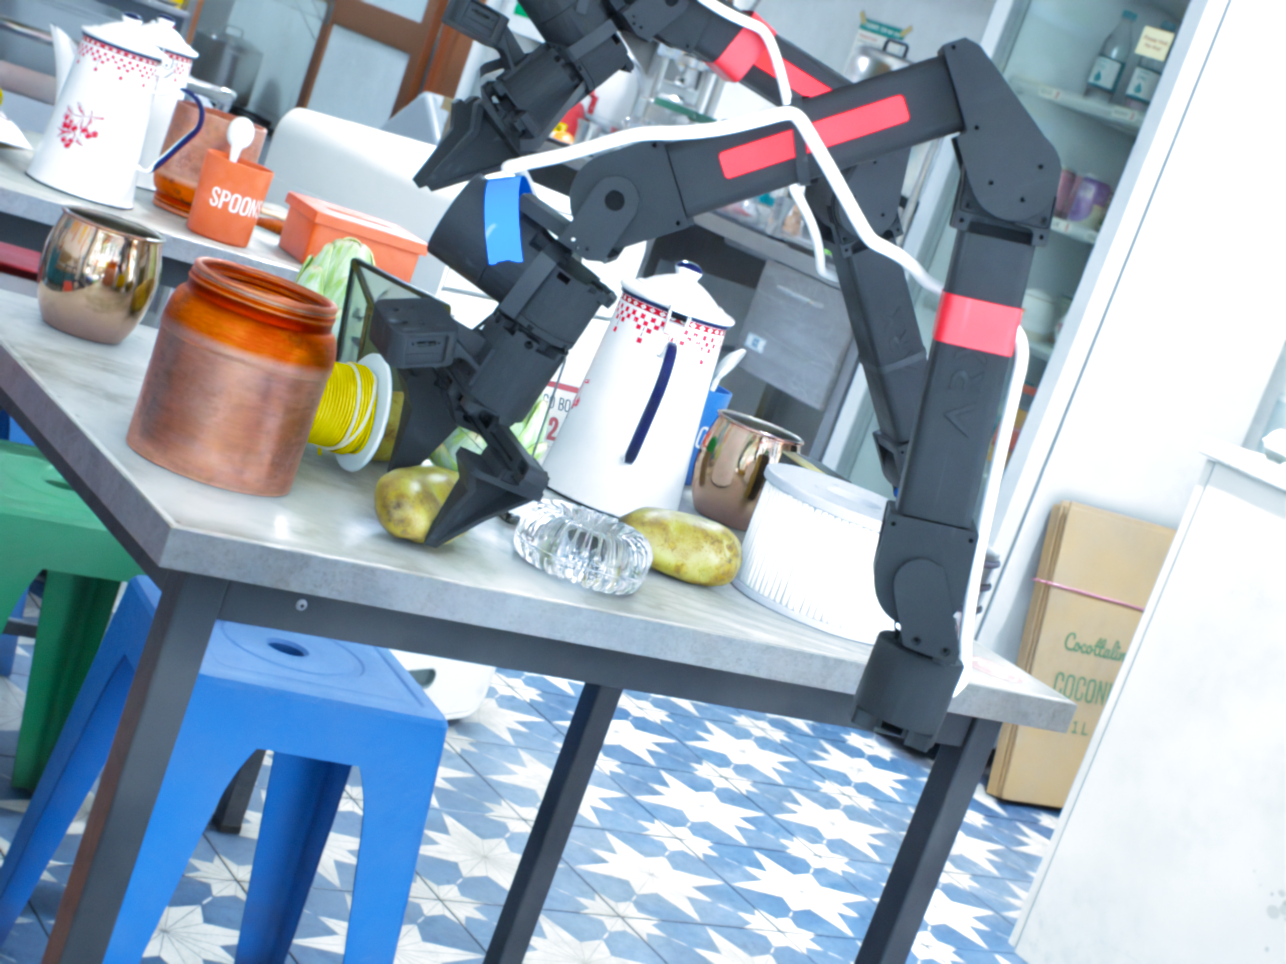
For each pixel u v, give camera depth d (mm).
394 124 6937
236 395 1387
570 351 3412
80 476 1406
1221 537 3045
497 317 1399
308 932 2601
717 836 3513
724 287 6361
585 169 1362
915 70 1338
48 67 3345
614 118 7025
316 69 8550
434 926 2754
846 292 1930
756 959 3049
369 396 1553
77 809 2258
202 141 2608
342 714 2026
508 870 3034
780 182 1357
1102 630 4463
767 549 1669
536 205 1376
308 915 2648
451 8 1745
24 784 2708
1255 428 4687
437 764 2087
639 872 3218
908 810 4072
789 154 1353
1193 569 3075
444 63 7775
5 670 3055
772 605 1658
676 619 1512
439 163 1808
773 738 4221
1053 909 3167
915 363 1934
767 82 1820
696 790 3712
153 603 2104
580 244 1362
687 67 6375
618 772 3651
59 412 1459
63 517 2281
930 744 1414
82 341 1696
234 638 2091
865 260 1892
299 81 9062
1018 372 1405
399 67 7984
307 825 2374
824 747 4292
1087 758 3171
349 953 2090
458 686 3531
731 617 1582
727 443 1917
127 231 1756
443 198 3048
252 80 9120
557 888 3035
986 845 4034
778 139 1353
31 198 2356
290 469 1436
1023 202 1328
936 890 3658
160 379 1401
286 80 9171
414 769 2075
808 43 6251
